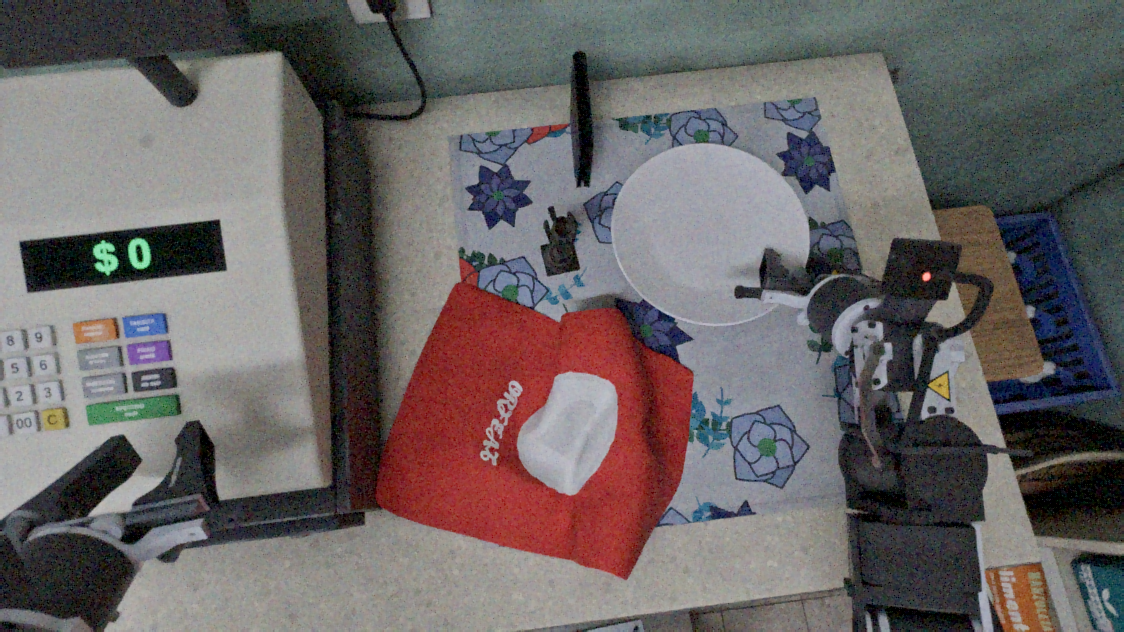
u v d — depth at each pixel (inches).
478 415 22.66
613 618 21.83
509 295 24.90
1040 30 28.17
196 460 14.40
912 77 30.51
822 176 26.36
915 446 15.72
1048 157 41.35
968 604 15.82
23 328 17.29
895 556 16.02
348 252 21.75
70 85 18.36
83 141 17.86
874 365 16.57
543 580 22.06
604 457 21.01
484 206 25.96
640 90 27.53
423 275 25.16
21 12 14.05
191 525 12.94
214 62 18.59
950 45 28.43
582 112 23.88
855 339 18.23
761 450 23.26
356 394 20.73
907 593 16.36
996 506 22.76
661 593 21.95
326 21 22.58
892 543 16.12
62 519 13.46
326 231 21.20
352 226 22.65
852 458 18.08
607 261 25.30
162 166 17.65
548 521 22.47
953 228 38.63
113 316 17.37
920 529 15.89
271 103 18.21
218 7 14.61
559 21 23.99
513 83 27.23
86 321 17.35
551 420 22.17
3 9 13.91
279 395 17.67
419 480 22.92
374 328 24.05
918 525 15.97
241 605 21.82
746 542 22.41
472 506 22.53
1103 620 36.56
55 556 11.61
